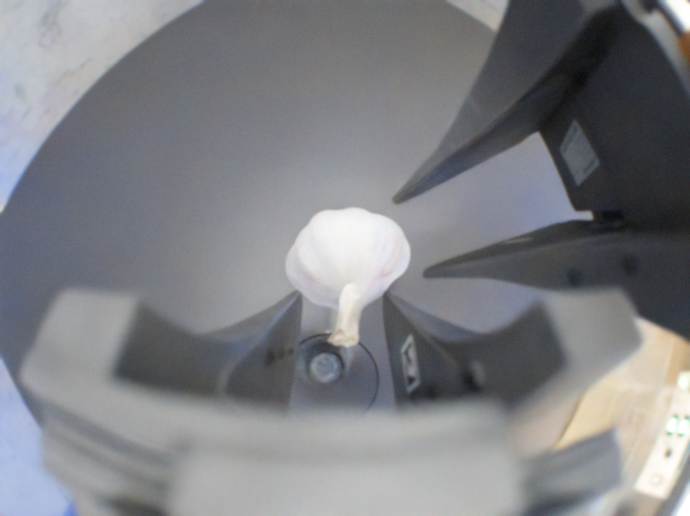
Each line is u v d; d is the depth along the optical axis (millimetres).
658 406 493
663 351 610
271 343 87
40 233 313
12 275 288
